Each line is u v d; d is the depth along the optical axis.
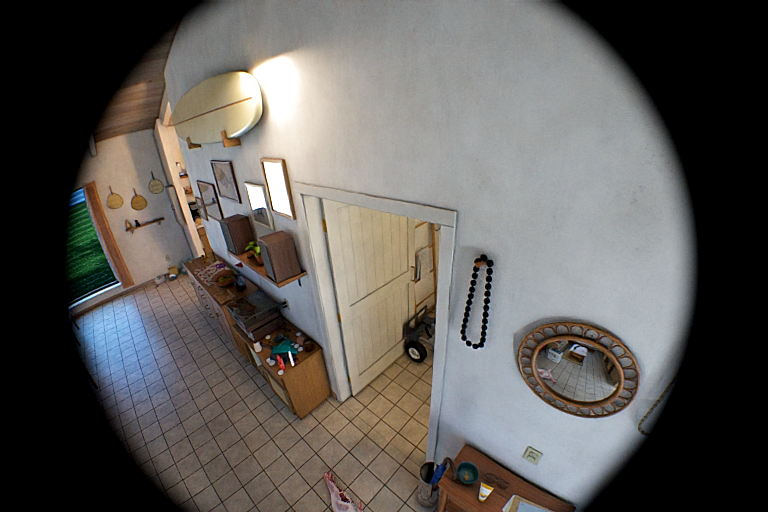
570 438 1.042
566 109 0.674
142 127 4.104
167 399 2.695
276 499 1.895
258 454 2.217
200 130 2.309
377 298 2.521
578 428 1.000
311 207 1.783
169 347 3.416
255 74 1.572
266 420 2.514
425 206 1.106
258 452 2.233
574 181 0.732
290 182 1.754
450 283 1.171
